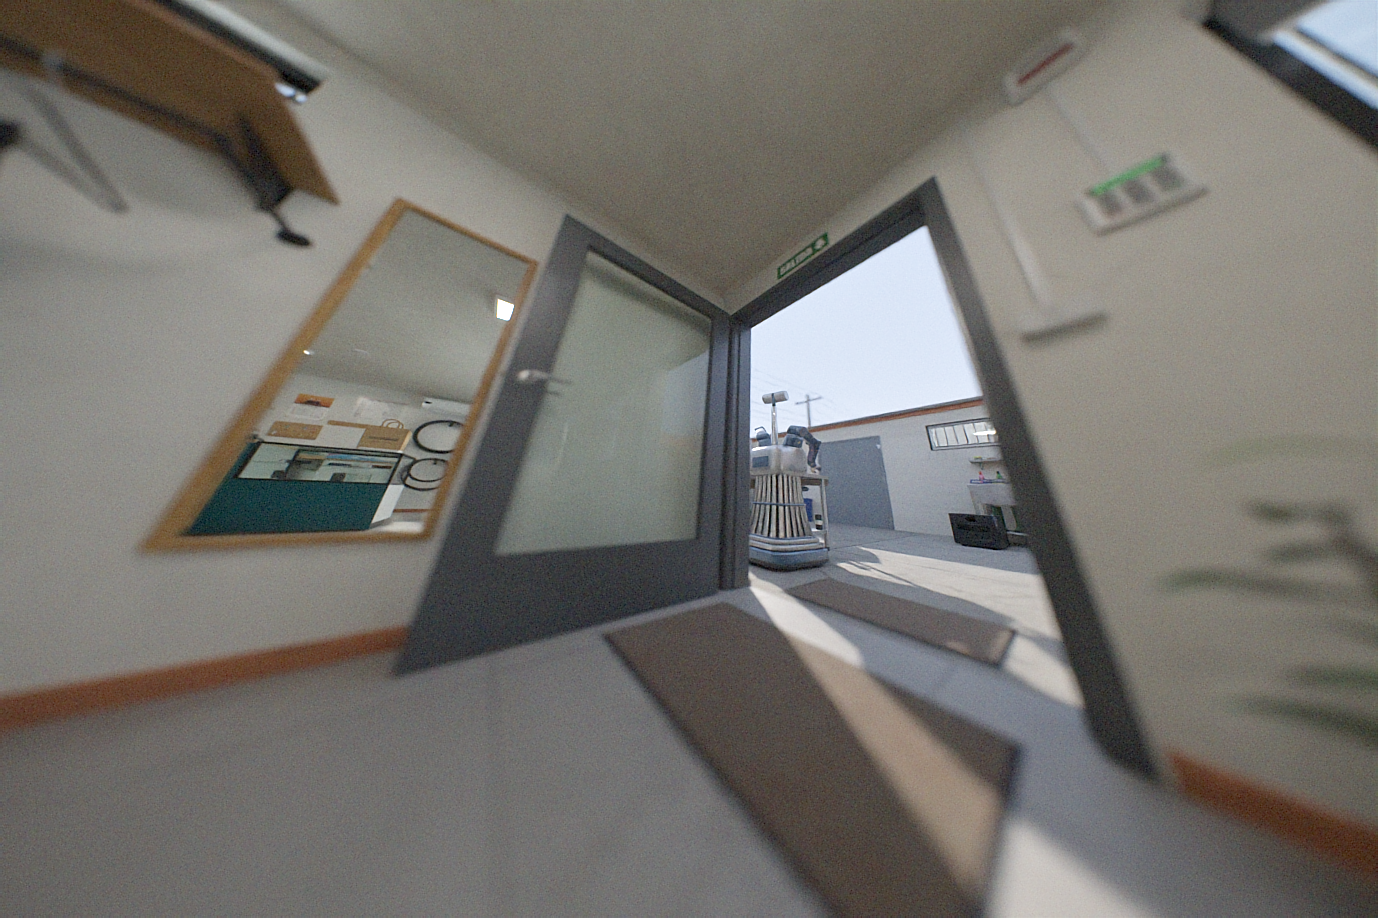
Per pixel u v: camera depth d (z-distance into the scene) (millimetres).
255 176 696
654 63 906
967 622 991
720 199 1313
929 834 350
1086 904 297
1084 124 711
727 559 1273
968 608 1139
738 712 535
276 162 728
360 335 792
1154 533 497
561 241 1084
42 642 476
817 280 1429
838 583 1394
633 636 801
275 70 889
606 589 900
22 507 490
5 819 331
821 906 286
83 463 530
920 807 381
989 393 712
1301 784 370
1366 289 419
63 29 522
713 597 1145
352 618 676
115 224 608
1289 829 364
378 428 770
